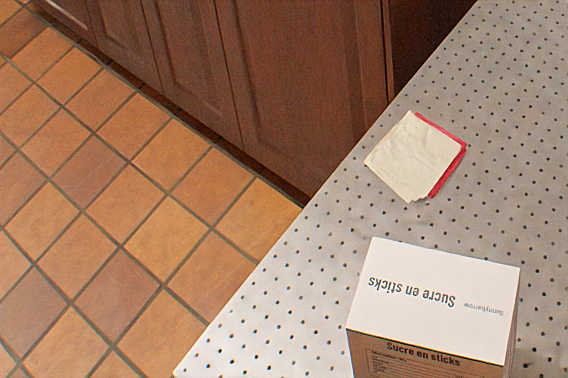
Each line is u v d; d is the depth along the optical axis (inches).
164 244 83.49
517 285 38.11
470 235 46.91
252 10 72.13
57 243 82.71
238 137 85.80
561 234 47.14
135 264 81.59
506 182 49.58
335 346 41.87
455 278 37.97
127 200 87.16
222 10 75.02
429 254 38.81
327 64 69.58
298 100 75.14
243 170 90.77
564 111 53.69
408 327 36.16
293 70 73.10
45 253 81.82
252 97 80.25
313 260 45.36
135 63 92.47
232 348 41.43
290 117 77.49
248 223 85.87
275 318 42.78
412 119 51.89
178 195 87.98
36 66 101.49
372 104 68.65
